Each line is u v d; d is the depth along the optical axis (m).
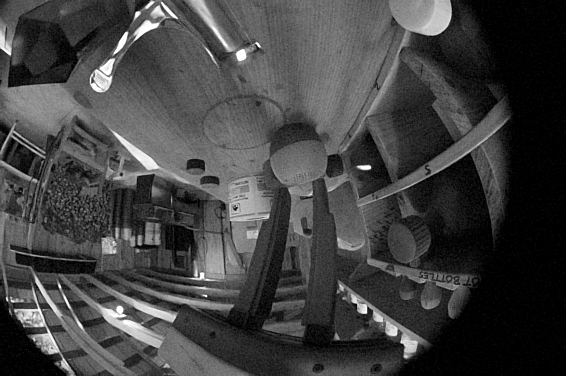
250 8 0.072
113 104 0.125
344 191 0.457
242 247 1.701
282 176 0.161
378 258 0.127
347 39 0.084
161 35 0.081
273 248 0.096
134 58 0.091
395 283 0.220
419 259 0.059
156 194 2.552
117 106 0.128
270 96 0.140
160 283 2.546
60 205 1.589
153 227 4.086
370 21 0.066
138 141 0.185
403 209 0.094
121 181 2.934
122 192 3.341
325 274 0.061
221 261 3.751
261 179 0.306
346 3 0.060
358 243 0.363
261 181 0.303
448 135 0.091
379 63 0.097
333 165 0.173
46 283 0.852
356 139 0.200
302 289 1.963
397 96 0.116
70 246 1.837
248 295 0.072
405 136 0.120
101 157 1.941
